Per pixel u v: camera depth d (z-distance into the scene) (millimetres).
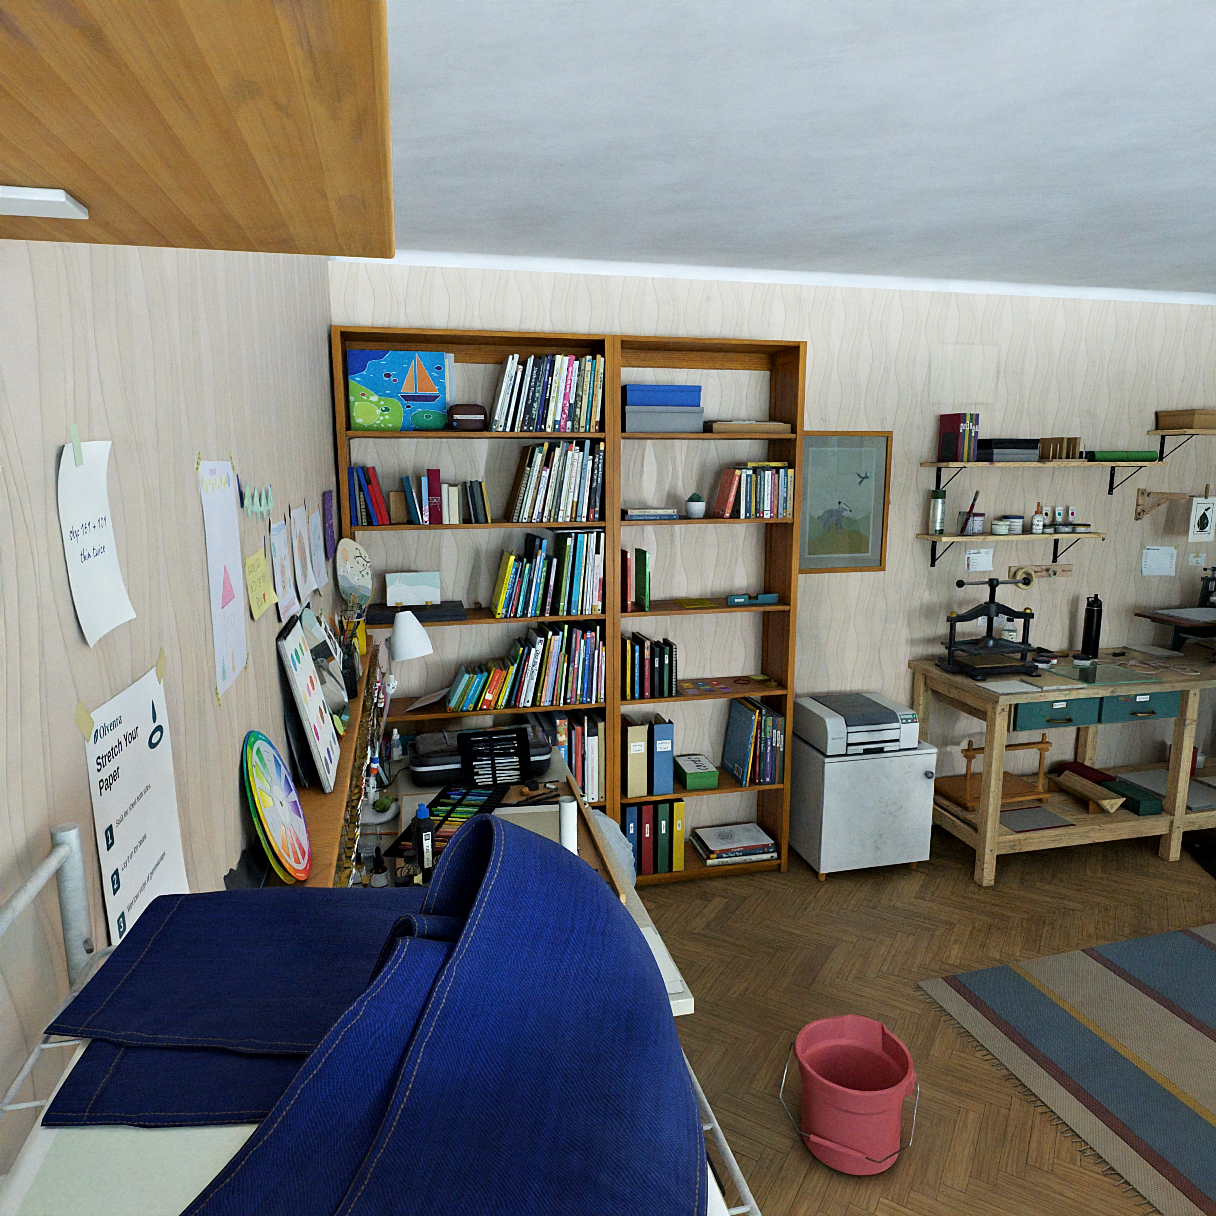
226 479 1168
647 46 1630
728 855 3695
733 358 3571
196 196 298
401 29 1564
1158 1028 2708
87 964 519
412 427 3199
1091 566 4213
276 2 172
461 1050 406
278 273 1792
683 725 3839
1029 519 4083
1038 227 2904
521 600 3278
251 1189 354
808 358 3683
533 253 3254
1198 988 2912
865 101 1882
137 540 772
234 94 215
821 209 2691
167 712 843
